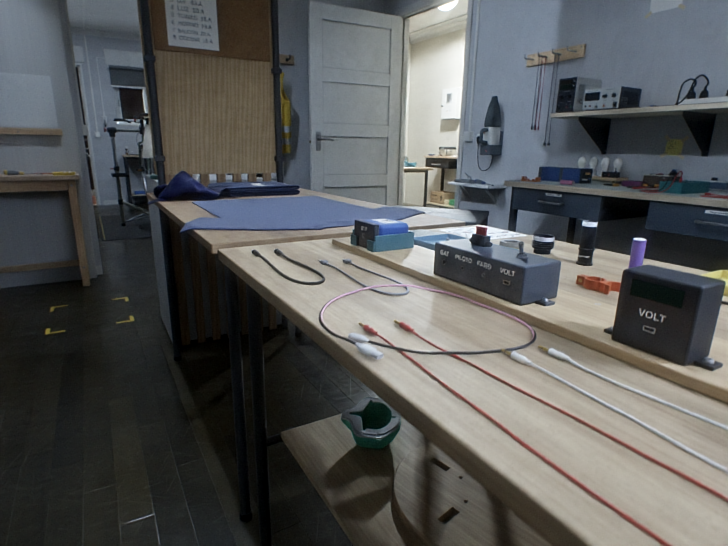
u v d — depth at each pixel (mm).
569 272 769
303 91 3952
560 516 256
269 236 1040
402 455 925
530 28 2867
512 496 284
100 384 1895
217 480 1361
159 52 1923
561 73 2723
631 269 443
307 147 4090
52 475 1372
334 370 2042
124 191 7599
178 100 2001
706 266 2193
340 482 848
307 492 1319
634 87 2376
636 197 1852
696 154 2172
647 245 2417
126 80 7230
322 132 3854
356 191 4153
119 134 7371
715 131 2096
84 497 1288
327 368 2060
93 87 7052
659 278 417
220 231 1093
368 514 775
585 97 2314
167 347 2251
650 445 319
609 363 441
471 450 313
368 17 3801
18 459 1439
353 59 3842
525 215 3077
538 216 2988
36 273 3211
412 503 780
